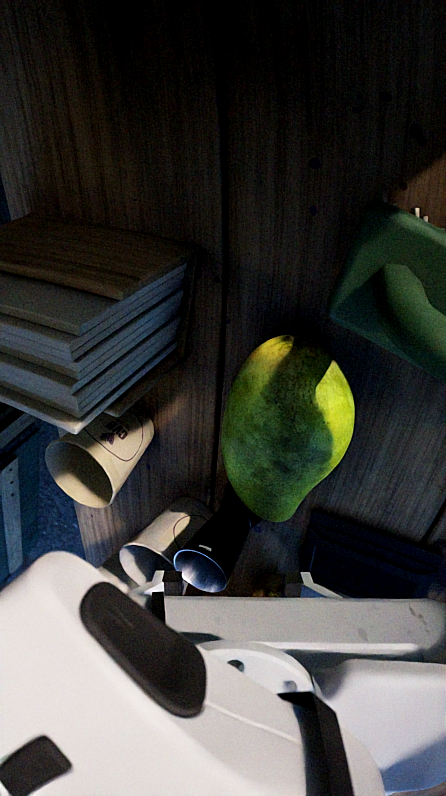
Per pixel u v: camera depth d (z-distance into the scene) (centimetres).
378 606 17.1
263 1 9.8
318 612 17.4
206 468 35.8
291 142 15.2
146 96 16.8
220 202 19.8
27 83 18.8
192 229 22.0
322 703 9.4
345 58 10.4
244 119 15.4
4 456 188.1
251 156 16.8
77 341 19.5
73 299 20.4
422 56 8.4
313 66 11.5
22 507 231.9
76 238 23.3
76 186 23.5
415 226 12.4
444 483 23.0
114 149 20.3
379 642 15.0
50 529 266.9
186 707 8.0
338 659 14.9
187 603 19.6
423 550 26.7
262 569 40.1
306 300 21.2
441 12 6.4
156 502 43.0
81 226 24.6
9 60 17.8
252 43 11.9
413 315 12.1
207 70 14.1
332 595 20.0
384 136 12.3
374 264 14.6
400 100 10.6
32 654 8.6
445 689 11.3
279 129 14.9
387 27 8.2
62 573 9.0
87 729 8.3
